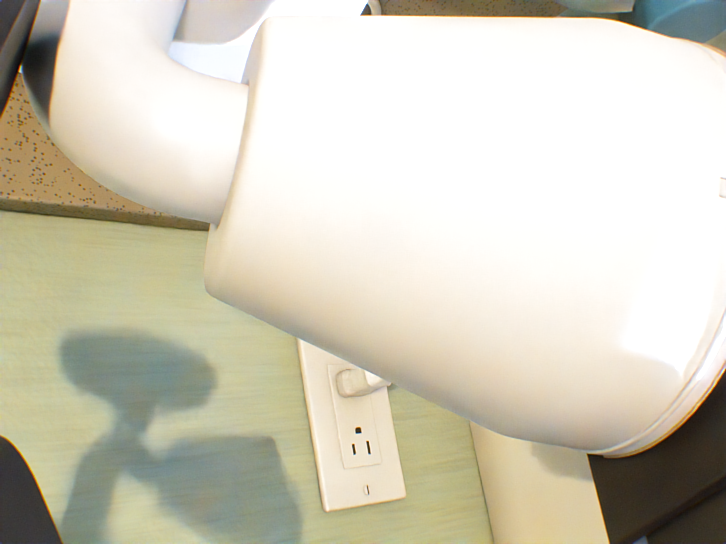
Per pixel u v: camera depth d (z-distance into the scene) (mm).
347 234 79
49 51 86
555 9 526
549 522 572
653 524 91
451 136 79
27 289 441
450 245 79
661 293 79
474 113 79
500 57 83
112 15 89
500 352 83
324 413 537
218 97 86
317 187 78
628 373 83
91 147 85
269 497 496
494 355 83
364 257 80
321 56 81
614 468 98
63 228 466
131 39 88
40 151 452
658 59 85
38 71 87
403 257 79
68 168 460
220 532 468
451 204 78
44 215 461
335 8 123
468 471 614
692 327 81
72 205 455
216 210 88
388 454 561
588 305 79
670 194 78
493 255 79
